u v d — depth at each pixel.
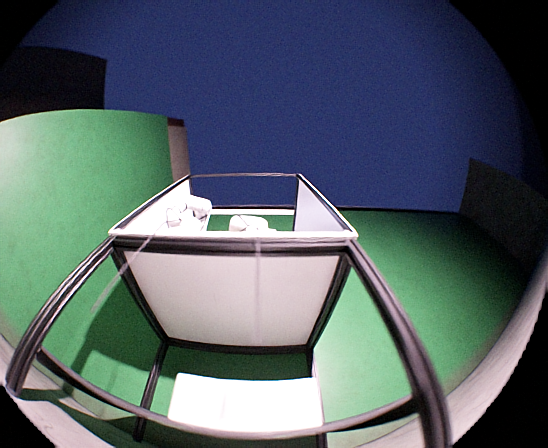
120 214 1.701
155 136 2.297
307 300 0.716
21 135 0.371
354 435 0.382
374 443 0.248
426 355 0.175
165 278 0.680
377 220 2.676
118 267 0.615
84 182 1.139
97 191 1.322
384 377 0.672
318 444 0.347
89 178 1.196
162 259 0.634
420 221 2.615
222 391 0.292
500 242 1.446
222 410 0.248
